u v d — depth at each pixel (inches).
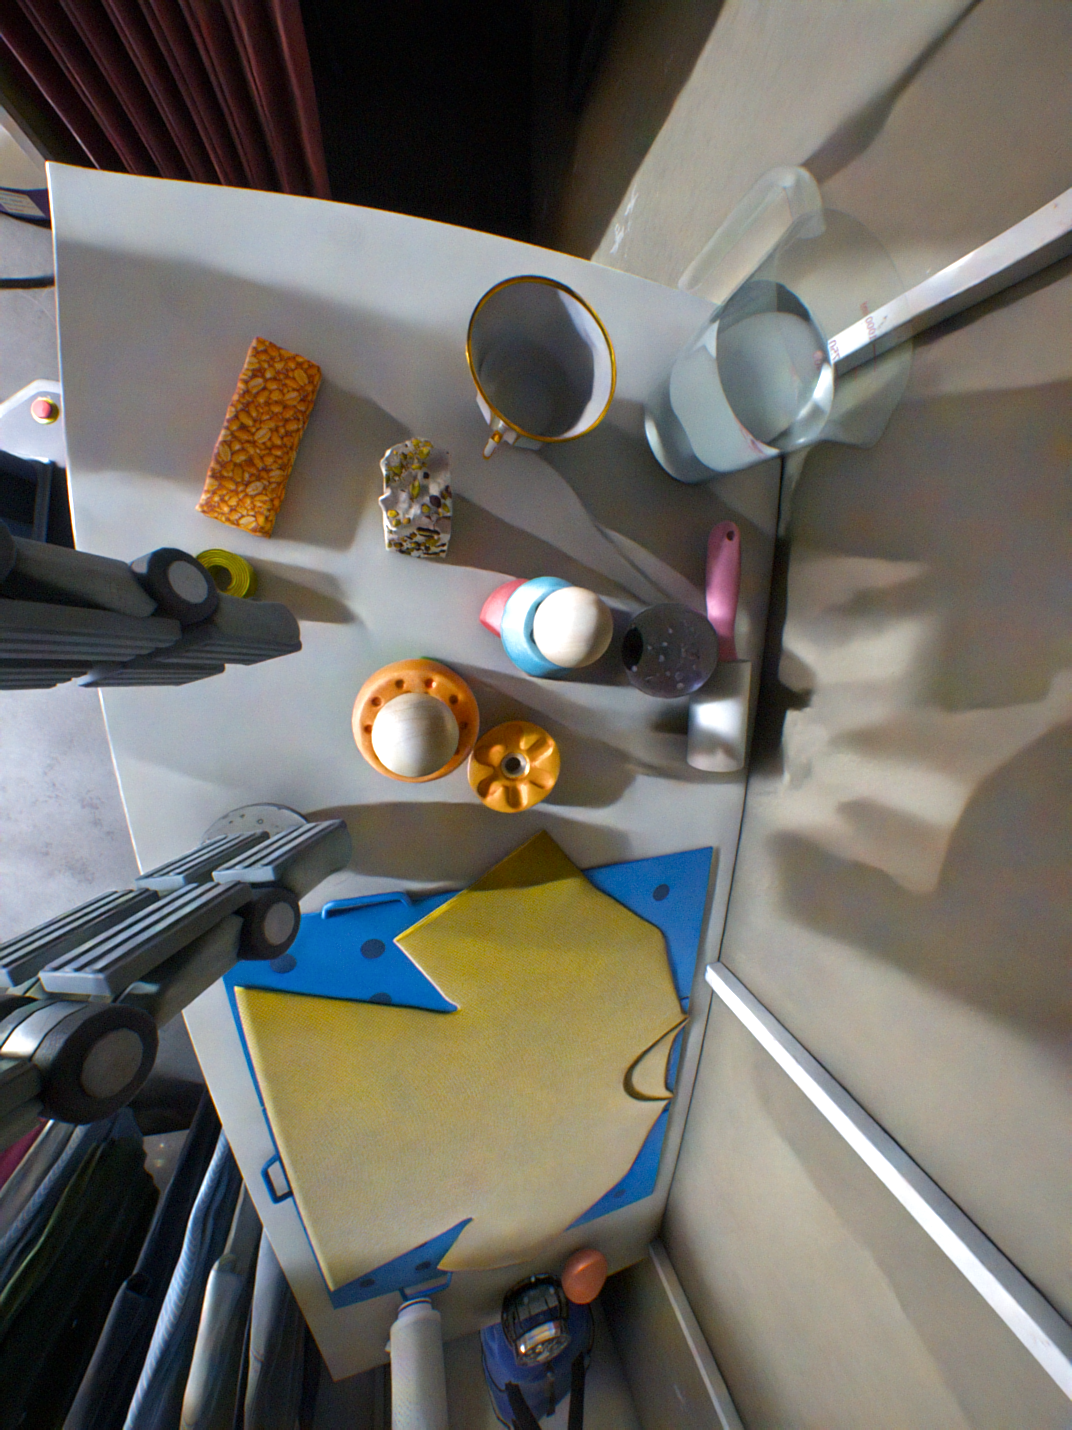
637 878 16.33
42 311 28.90
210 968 2.68
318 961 13.11
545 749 13.21
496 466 11.57
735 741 13.88
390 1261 17.63
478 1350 32.34
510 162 36.60
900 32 8.49
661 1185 23.17
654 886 16.70
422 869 13.67
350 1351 18.92
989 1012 9.18
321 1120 14.31
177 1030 46.61
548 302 9.16
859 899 12.71
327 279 9.28
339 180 32.82
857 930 12.78
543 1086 17.33
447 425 10.95
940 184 8.30
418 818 13.24
